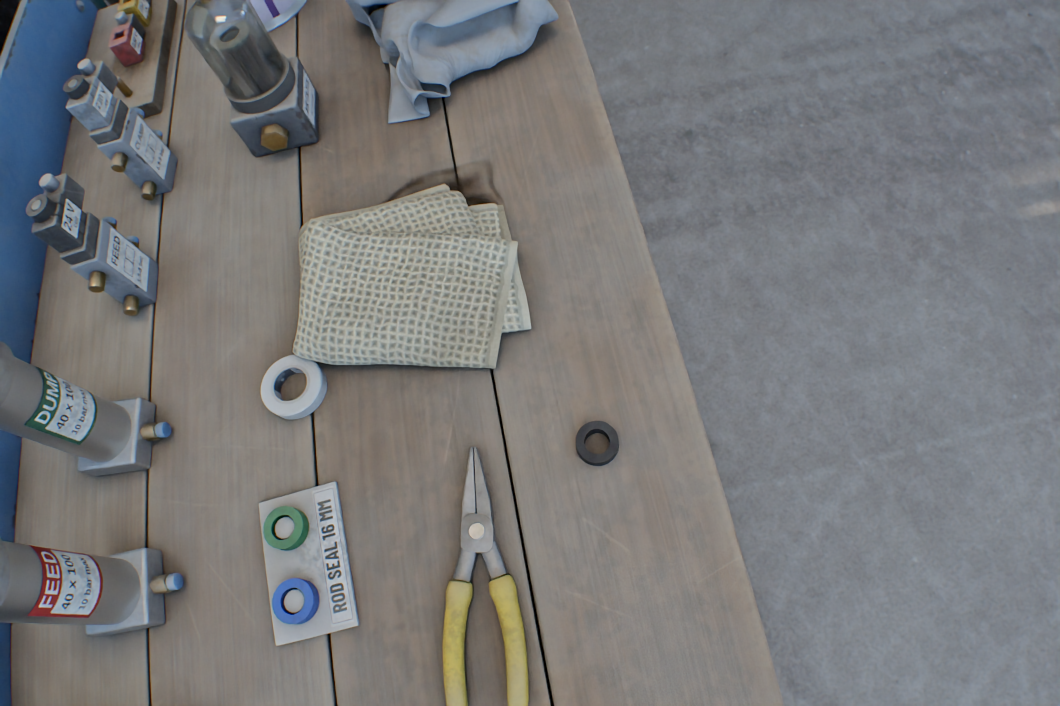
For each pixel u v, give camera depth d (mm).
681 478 416
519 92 553
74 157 600
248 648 407
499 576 398
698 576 392
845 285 1368
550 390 449
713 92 1603
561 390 448
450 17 524
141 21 628
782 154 1510
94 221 455
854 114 1531
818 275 1384
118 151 504
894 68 1573
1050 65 1530
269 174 554
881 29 1627
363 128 560
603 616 390
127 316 517
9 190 518
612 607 392
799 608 1146
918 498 1188
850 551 1170
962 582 1122
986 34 1588
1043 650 1055
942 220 1398
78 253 439
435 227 481
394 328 446
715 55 1649
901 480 1205
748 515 1218
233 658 406
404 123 556
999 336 1283
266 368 482
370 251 465
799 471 1237
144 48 621
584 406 441
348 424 457
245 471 453
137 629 415
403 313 447
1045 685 1032
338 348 449
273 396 459
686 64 1648
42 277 547
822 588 1153
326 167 548
